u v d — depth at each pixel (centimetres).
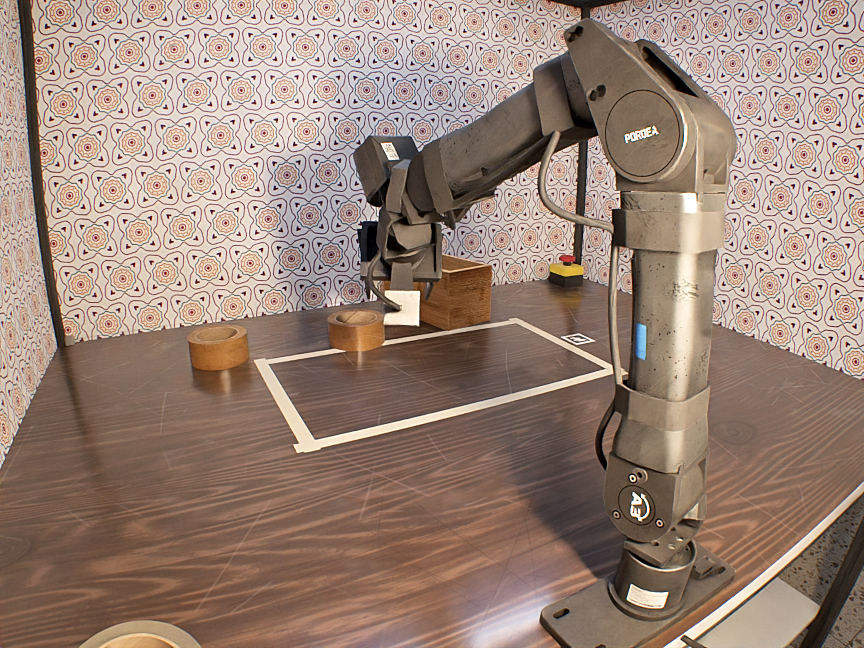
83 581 41.1
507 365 93.2
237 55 100.6
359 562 47.6
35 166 87.1
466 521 53.6
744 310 107.9
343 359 95.4
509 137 41.2
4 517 47.6
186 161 102.7
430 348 100.9
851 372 85.3
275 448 66.6
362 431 71.3
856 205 80.1
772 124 93.2
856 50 73.5
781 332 99.7
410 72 118.5
